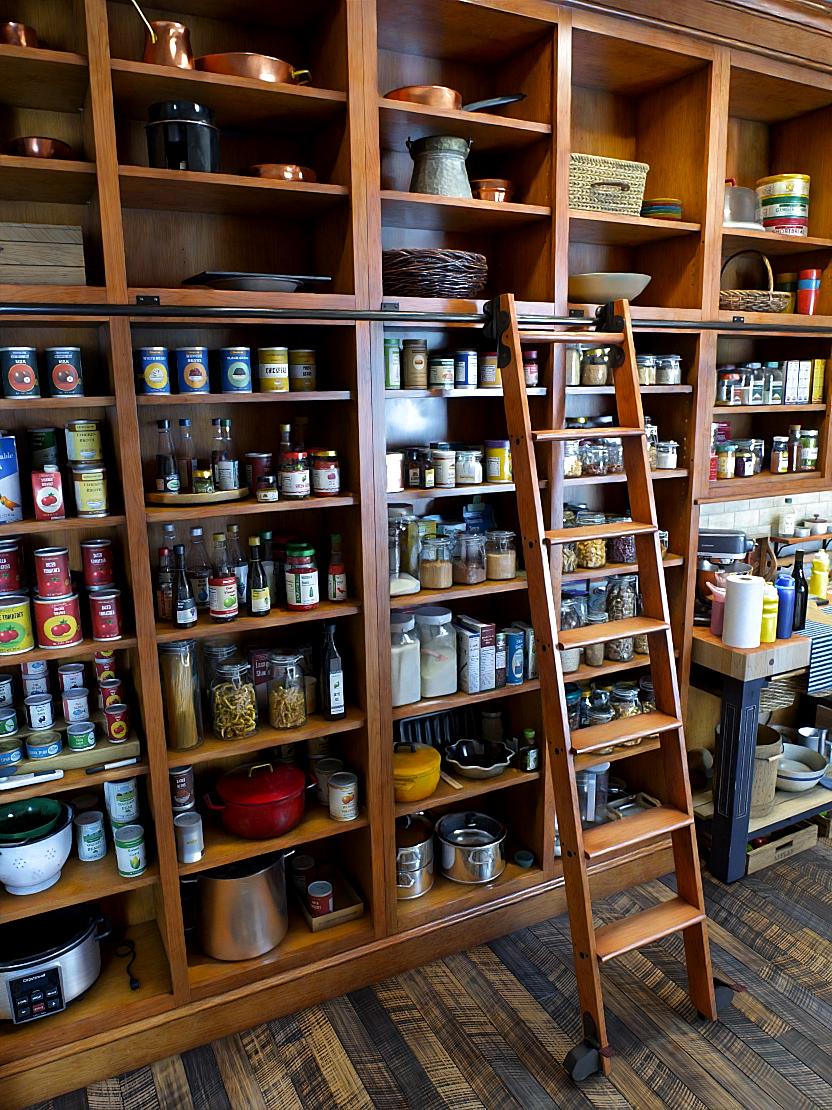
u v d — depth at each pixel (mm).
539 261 2401
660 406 2839
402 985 2453
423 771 2462
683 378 2727
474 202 2188
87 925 2153
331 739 2678
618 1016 2311
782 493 2906
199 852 2191
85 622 2130
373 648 2272
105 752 2072
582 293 2535
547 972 2497
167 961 2314
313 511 2503
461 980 2470
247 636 2479
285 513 2463
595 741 2115
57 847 2037
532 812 2774
